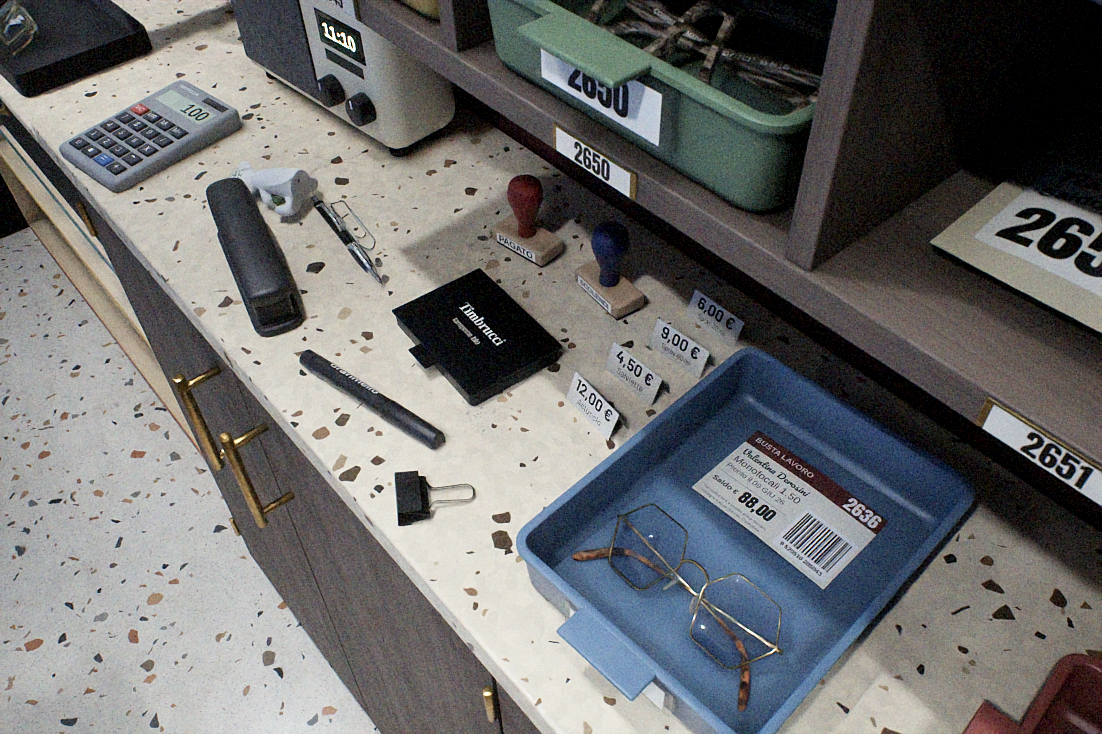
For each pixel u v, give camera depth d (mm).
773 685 526
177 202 849
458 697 751
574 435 656
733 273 759
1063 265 314
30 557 1672
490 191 851
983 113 354
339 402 681
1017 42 338
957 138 351
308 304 753
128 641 1557
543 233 780
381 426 665
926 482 588
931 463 578
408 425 649
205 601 1605
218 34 1230
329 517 801
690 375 693
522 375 687
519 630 556
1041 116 396
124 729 1456
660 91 350
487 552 593
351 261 788
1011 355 302
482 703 689
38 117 1100
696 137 349
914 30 283
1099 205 330
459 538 600
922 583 572
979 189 363
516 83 423
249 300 703
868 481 619
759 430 651
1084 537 592
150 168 871
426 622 702
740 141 331
